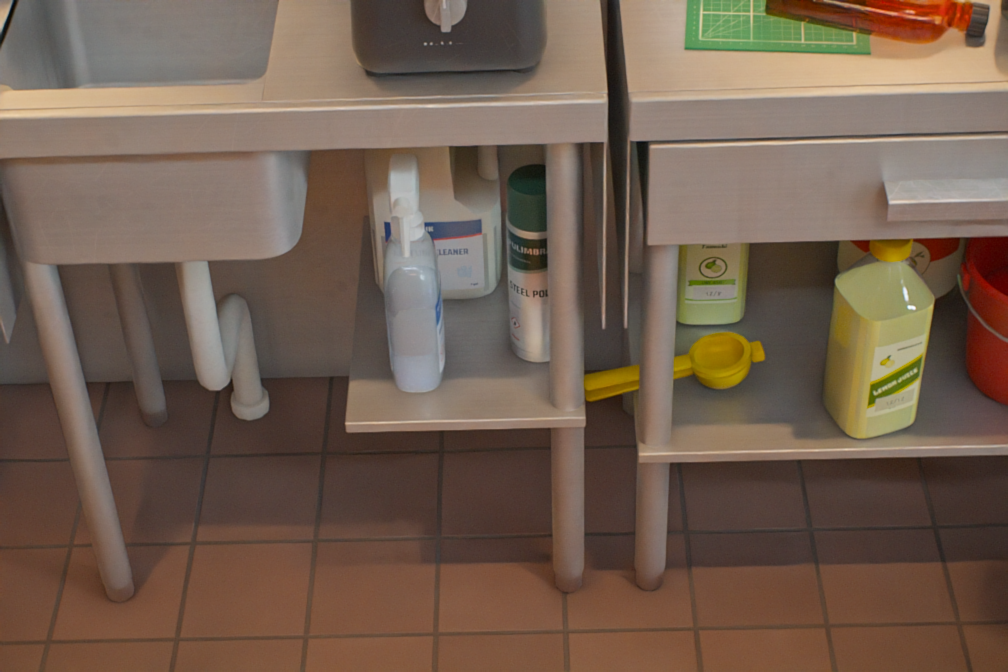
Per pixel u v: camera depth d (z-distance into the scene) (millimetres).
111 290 2493
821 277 2324
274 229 1895
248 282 2483
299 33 1852
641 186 1939
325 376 2597
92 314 2521
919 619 2231
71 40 2110
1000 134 1769
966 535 2330
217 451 2492
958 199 1775
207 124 1763
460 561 2327
